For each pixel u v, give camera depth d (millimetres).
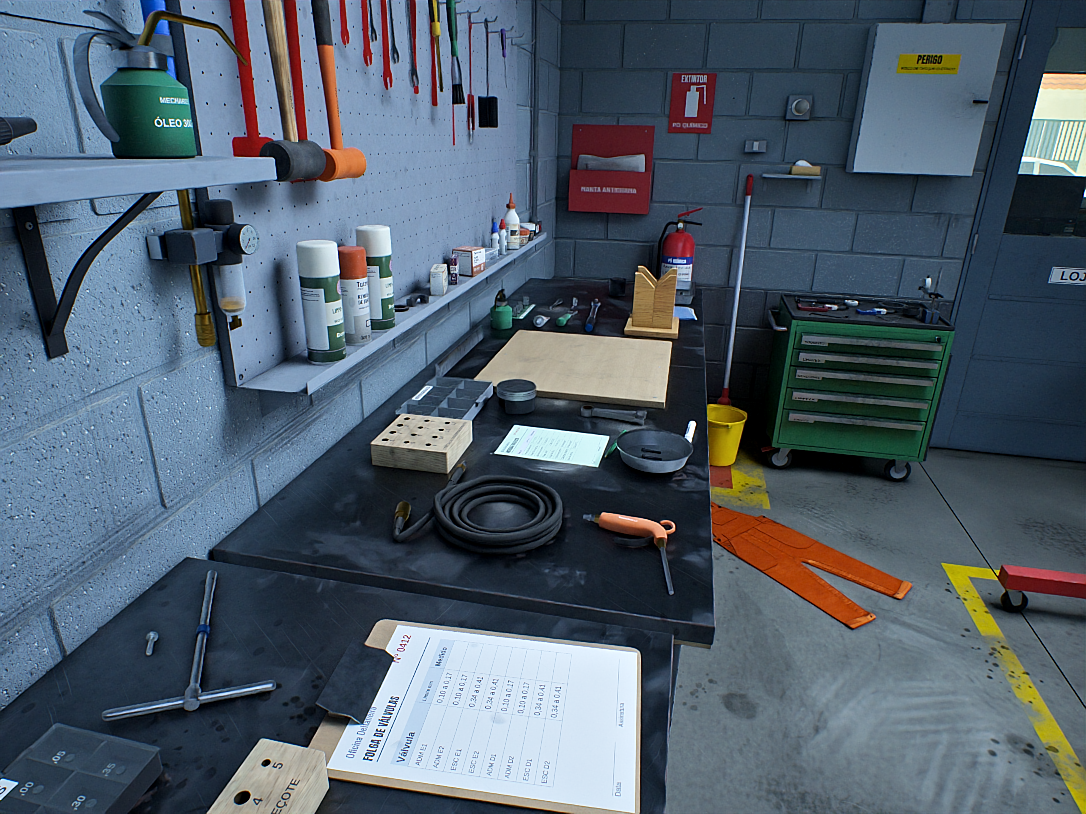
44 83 698
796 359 3008
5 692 721
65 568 782
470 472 1281
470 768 655
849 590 2390
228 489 1070
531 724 706
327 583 925
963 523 2825
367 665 764
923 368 2906
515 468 1299
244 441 1099
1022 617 2264
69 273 751
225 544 1042
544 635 838
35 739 676
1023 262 3118
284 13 1054
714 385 3644
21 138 680
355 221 1351
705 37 3069
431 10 1490
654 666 792
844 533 2738
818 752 1750
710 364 3607
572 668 782
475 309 2279
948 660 2070
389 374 1636
